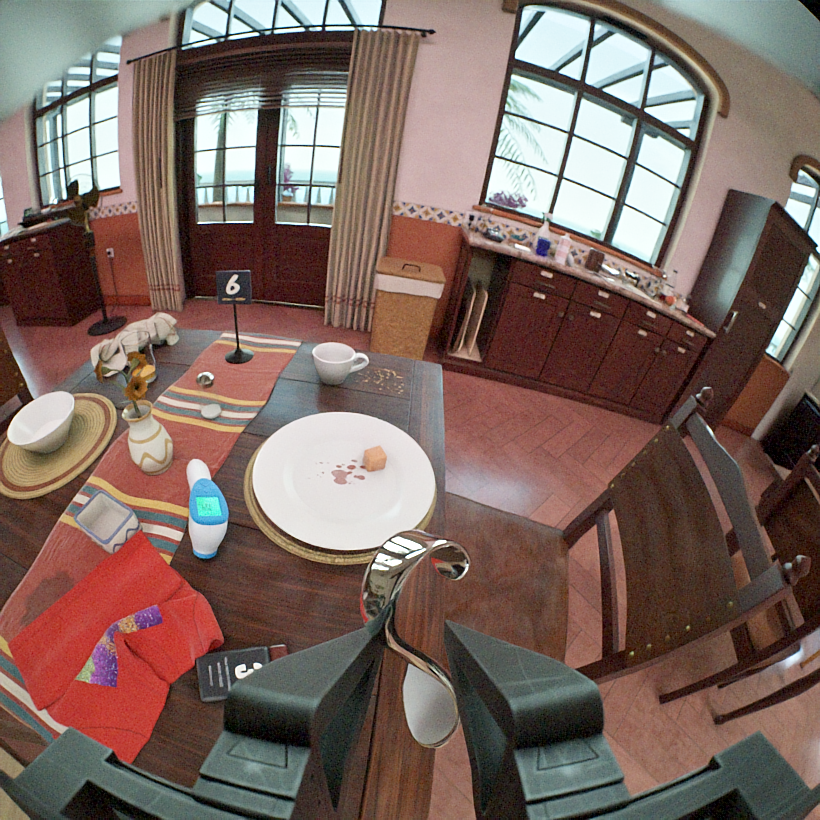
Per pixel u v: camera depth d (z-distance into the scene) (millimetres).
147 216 2072
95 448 504
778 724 613
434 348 2567
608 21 841
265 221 2391
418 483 524
